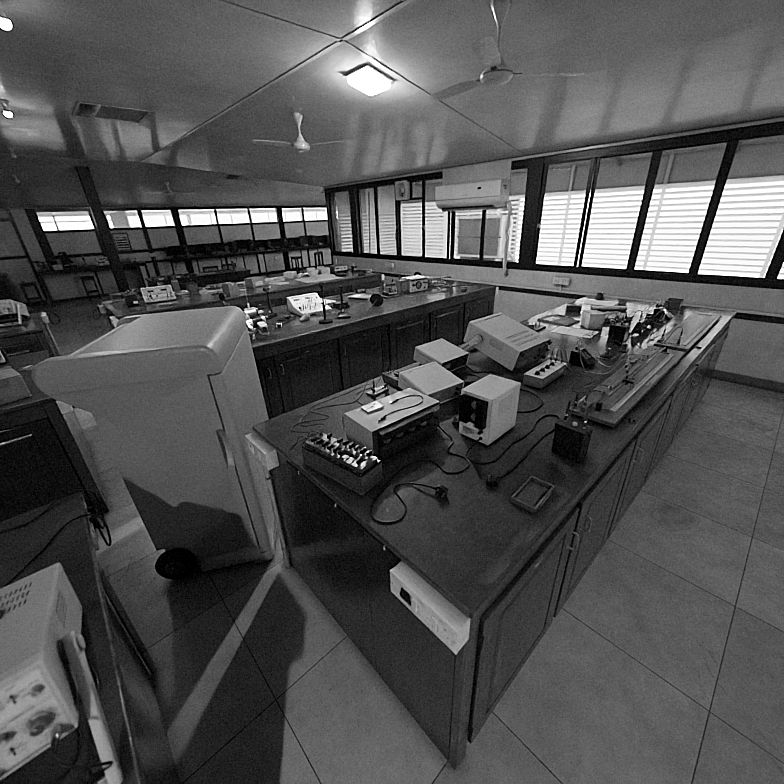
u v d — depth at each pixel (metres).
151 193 9.197
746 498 2.401
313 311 3.701
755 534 2.138
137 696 1.188
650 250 5.041
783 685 1.466
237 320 2.061
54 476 2.237
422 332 4.125
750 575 1.904
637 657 1.576
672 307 3.392
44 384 1.452
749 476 2.593
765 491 2.452
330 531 1.434
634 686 1.481
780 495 2.414
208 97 3.926
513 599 1.111
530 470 1.355
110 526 2.382
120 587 1.975
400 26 2.561
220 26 2.527
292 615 1.800
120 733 0.694
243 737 1.380
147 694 1.355
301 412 1.831
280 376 3.065
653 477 2.620
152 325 1.876
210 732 1.397
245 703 1.477
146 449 1.689
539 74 2.411
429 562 1.012
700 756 1.286
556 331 2.893
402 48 2.807
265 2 2.272
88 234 9.924
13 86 3.419
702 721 1.373
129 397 1.558
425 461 1.428
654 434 2.064
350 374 3.587
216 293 5.056
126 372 1.499
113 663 0.807
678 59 2.574
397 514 1.179
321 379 3.361
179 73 3.278
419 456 1.460
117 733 0.694
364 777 1.269
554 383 2.030
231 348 1.818
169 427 1.650
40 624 0.669
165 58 2.974
